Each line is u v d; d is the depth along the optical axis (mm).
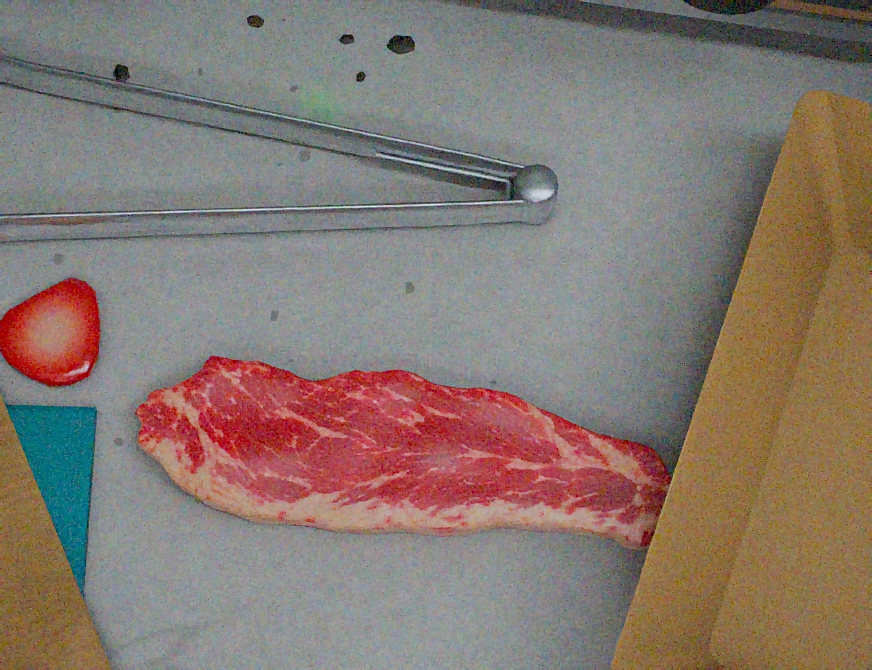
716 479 562
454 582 576
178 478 575
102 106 617
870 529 579
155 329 597
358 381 580
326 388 580
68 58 621
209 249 604
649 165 611
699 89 618
